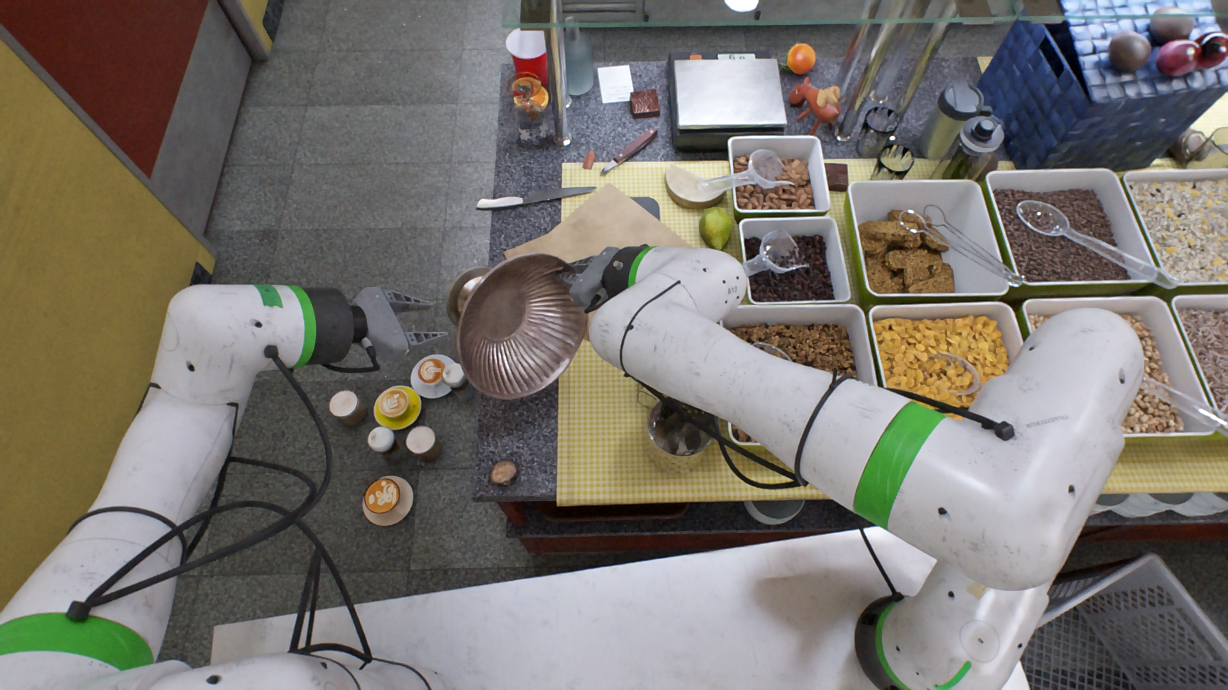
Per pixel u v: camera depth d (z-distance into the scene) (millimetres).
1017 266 1337
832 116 1517
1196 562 2058
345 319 877
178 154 2375
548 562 2046
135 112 2166
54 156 1776
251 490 2134
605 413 1296
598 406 1302
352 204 2594
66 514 1793
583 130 1590
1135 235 1336
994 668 865
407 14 3027
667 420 1242
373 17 3018
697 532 1610
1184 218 1358
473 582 2022
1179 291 1305
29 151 1701
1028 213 1397
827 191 1407
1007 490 578
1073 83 1344
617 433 1279
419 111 2791
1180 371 1228
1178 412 1218
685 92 1521
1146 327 1285
